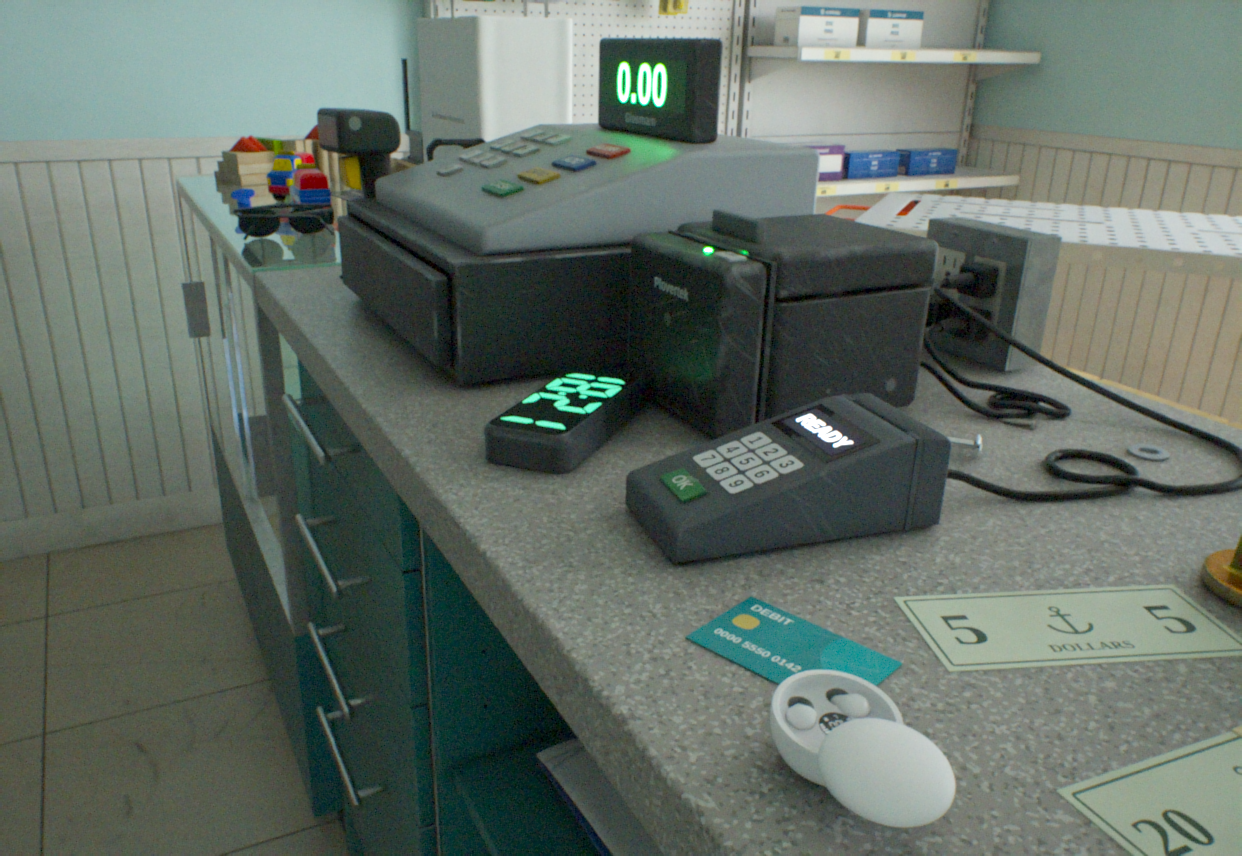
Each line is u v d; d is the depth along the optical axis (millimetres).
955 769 393
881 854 351
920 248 724
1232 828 365
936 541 576
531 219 798
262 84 2370
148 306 2427
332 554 1259
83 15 2165
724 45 2819
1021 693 441
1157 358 2869
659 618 493
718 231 745
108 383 2447
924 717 424
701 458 593
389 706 1077
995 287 862
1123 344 2960
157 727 1890
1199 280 2724
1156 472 678
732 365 683
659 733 410
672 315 726
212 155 2368
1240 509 625
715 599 511
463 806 1027
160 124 2303
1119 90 2846
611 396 721
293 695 1557
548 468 654
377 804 1247
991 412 768
